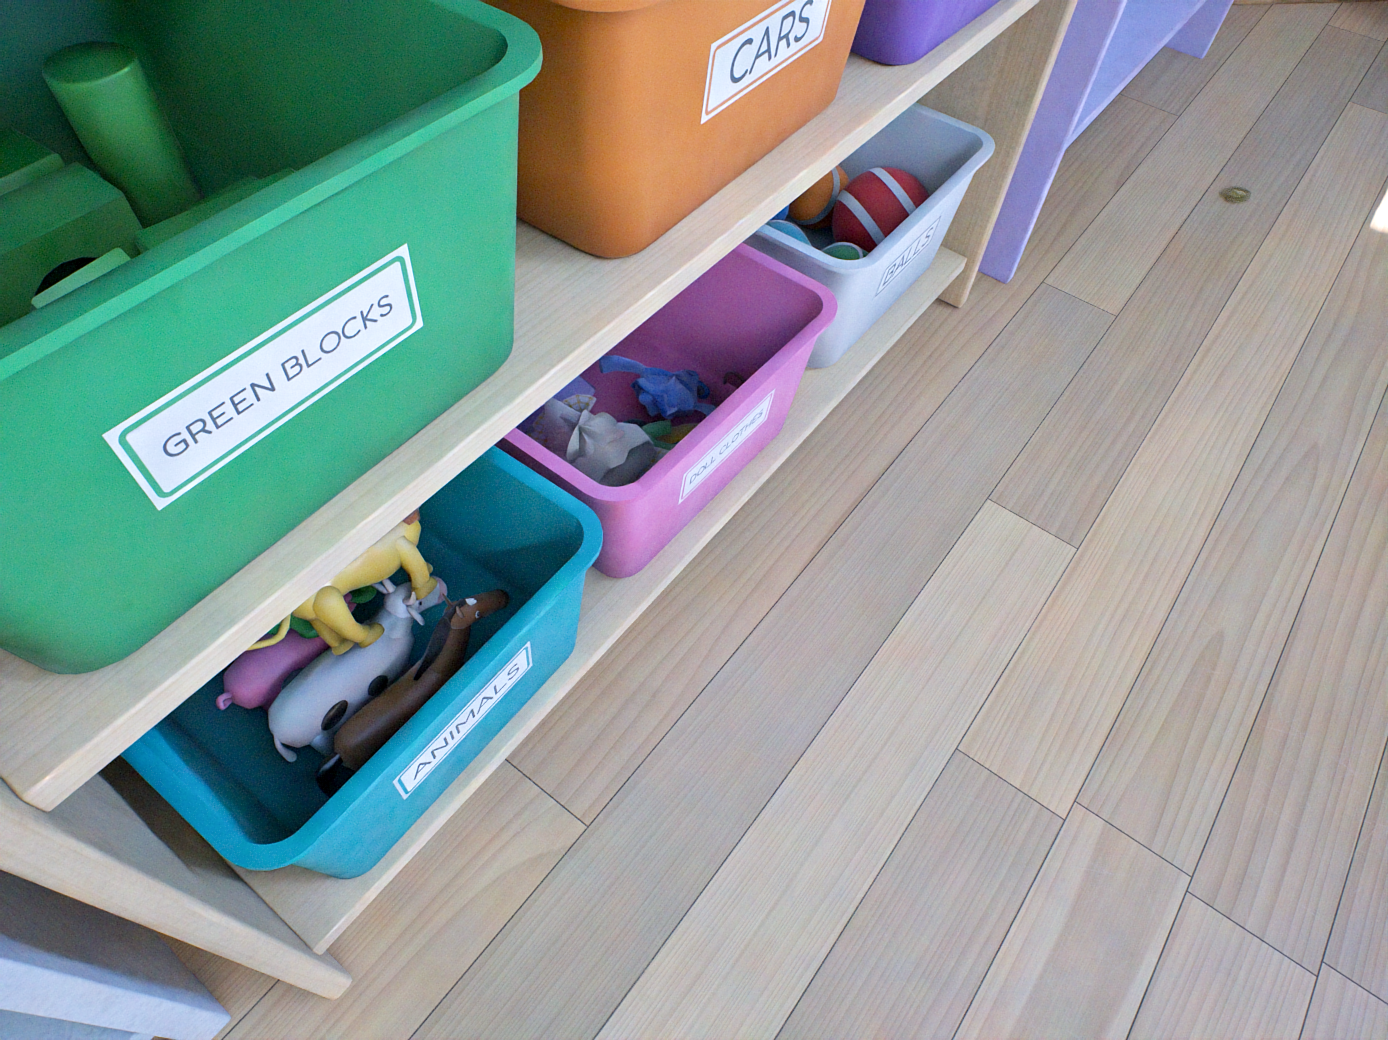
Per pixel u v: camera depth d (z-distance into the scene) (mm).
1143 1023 509
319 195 217
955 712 620
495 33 266
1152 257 938
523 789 575
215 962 507
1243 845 573
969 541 708
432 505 585
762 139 430
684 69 336
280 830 466
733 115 390
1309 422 804
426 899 533
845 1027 502
